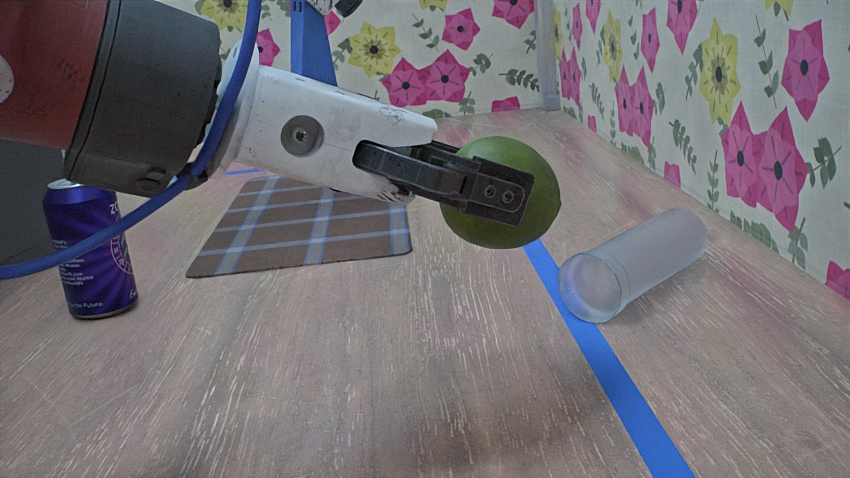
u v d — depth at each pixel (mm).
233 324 686
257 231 944
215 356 627
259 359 614
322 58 431
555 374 547
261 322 684
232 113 409
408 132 420
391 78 1586
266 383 575
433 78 1591
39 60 350
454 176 411
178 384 587
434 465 458
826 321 584
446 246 831
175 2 1520
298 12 429
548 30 1550
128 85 370
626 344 579
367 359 596
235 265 830
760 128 729
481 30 1570
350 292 732
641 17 1025
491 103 1612
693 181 909
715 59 811
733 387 508
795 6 644
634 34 1061
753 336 572
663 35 952
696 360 546
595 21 1245
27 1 340
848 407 474
